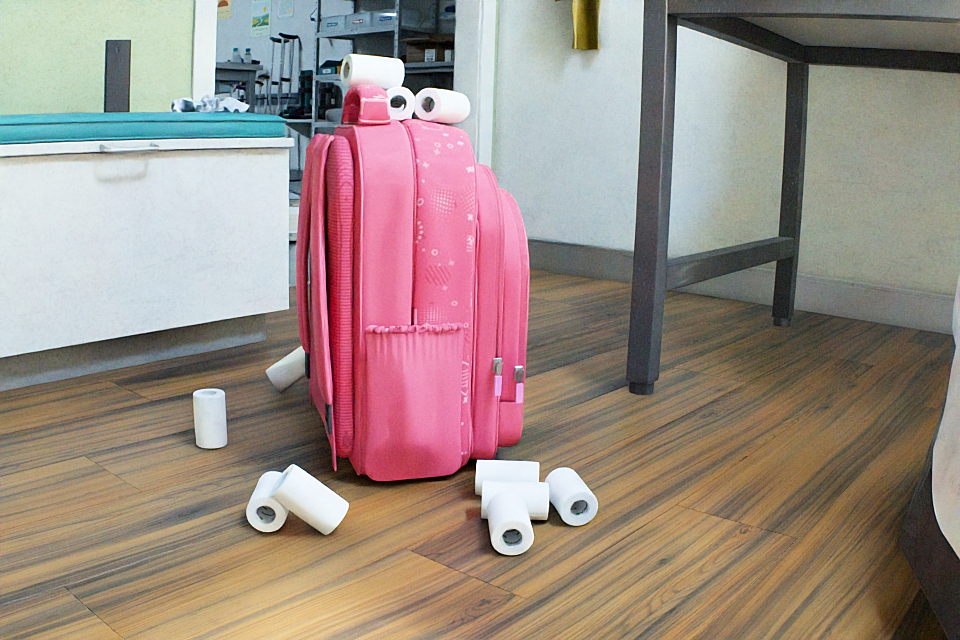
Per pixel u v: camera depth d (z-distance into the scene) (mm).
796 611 794
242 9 7736
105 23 1833
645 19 1411
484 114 2869
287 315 2080
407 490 1086
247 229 1697
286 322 2005
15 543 862
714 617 790
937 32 1509
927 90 2035
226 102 1797
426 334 1054
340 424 1082
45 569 815
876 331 2089
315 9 6492
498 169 2957
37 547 860
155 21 1931
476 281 1098
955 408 749
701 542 953
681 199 2543
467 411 1118
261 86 7438
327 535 951
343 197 1028
